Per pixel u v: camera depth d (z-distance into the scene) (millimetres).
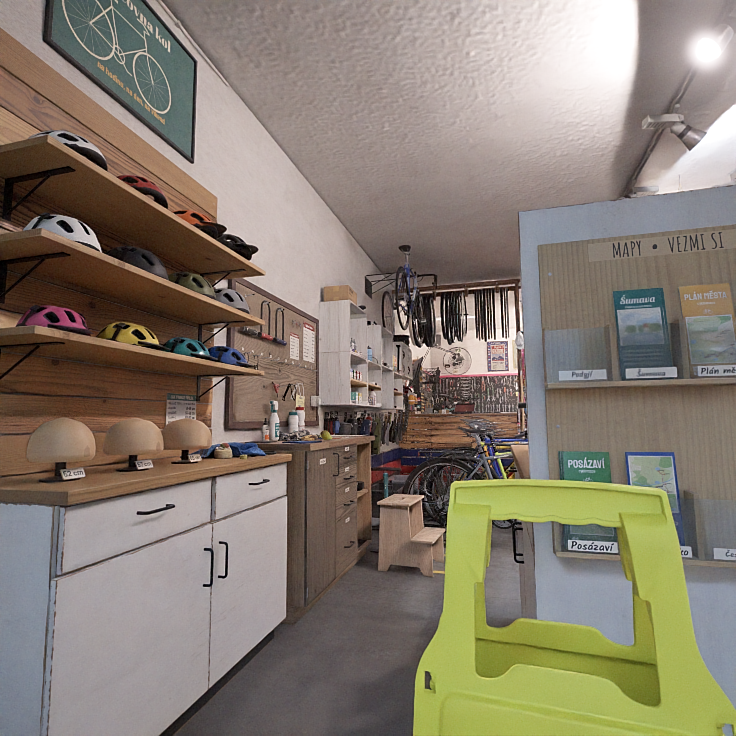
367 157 3496
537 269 1188
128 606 1279
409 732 1521
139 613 1317
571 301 1145
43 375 1523
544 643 477
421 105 2923
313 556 2425
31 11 1551
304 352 3577
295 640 2165
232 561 1775
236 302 2165
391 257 5646
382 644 2119
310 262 3833
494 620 2360
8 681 1084
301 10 2239
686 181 3894
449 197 4138
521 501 446
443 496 3689
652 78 2710
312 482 2450
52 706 1056
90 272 1515
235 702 1692
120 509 1264
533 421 1154
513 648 496
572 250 1157
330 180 3823
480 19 2298
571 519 425
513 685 390
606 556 1015
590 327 1127
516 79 2706
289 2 2193
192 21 2295
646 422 1074
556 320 1150
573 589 1092
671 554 379
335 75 2659
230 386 2561
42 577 1087
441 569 3171
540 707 379
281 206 3343
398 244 5229
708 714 345
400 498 3335
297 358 3447
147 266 1622
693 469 1039
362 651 2056
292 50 2480
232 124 2745
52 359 1556
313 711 1635
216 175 2564
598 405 1105
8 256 1363
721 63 2595
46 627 1070
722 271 1062
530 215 1206
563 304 1150
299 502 2385
